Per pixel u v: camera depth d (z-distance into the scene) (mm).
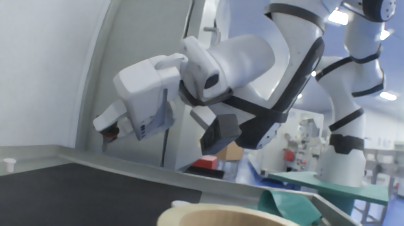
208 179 404
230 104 394
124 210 239
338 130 558
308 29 301
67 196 231
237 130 275
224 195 397
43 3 305
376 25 352
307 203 298
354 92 558
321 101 8178
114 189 308
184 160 658
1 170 233
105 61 579
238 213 163
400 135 6710
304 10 287
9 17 233
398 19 1827
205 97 316
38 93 382
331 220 280
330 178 549
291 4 295
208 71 262
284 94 352
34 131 390
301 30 305
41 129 413
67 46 435
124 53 570
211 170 1847
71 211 195
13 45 272
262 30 3765
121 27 573
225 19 2749
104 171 402
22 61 310
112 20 568
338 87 547
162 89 257
